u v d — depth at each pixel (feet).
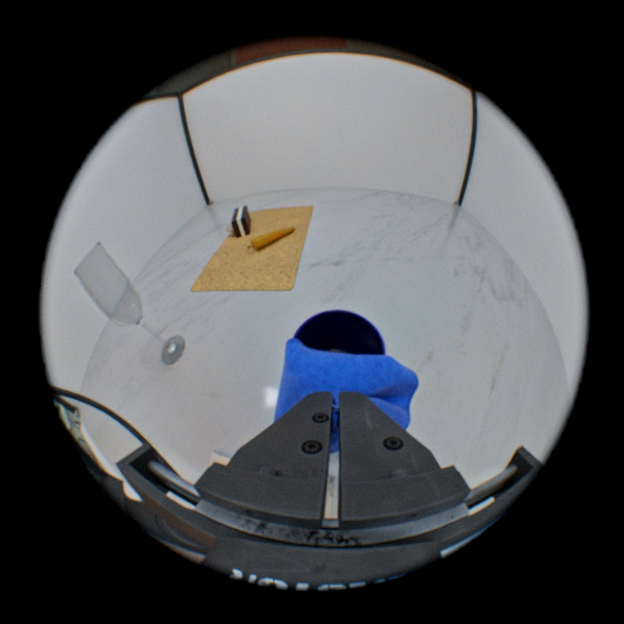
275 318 0.938
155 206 1.484
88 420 0.457
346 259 1.195
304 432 0.221
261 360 0.800
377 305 0.943
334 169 2.073
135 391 0.682
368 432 0.211
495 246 1.336
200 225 1.925
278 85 1.058
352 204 1.827
